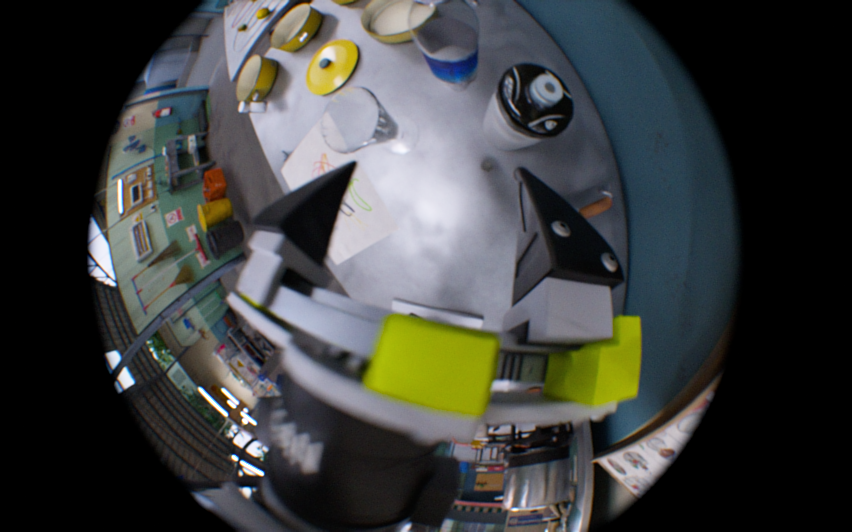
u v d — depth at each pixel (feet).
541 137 0.387
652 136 0.261
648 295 0.618
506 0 0.320
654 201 0.428
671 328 0.326
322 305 0.172
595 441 1.175
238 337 14.367
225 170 5.046
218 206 5.074
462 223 1.093
